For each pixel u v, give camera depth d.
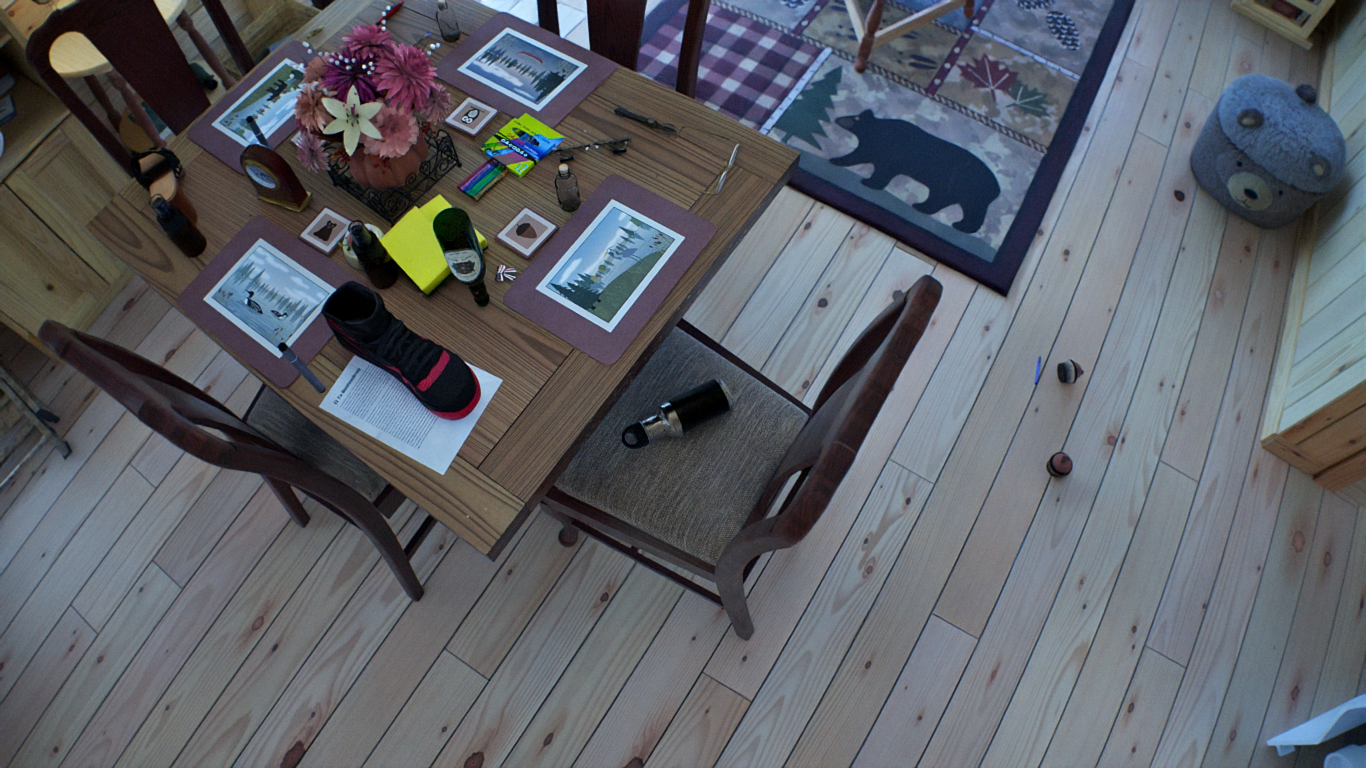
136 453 1.973
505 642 1.796
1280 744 1.629
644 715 1.733
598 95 1.502
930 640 1.807
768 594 1.853
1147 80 2.627
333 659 1.765
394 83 1.185
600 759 1.690
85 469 1.947
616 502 1.465
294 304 1.292
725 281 2.216
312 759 1.664
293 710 1.710
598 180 1.411
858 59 2.536
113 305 2.172
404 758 1.676
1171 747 1.685
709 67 2.560
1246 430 2.041
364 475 1.477
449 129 1.464
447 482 1.170
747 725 1.726
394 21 1.603
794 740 1.712
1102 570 1.876
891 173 2.378
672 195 1.398
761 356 2.118
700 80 2.533
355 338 1.142
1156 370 2.118
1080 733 1.708
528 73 1.521
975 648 1.800
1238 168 2.201
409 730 1.703
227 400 2.044
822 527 1.924
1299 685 1.735
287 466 1.118
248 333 1.268
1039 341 2.150
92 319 2.134
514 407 1.223
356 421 1.209
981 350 2.135
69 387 2.053
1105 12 2.768
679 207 1.380
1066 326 2.173
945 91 2.538
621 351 1.260
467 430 1.205
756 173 1.422
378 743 1.695
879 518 1.934
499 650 1.788
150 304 2.174
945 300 2.201
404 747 1.687
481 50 1.551
